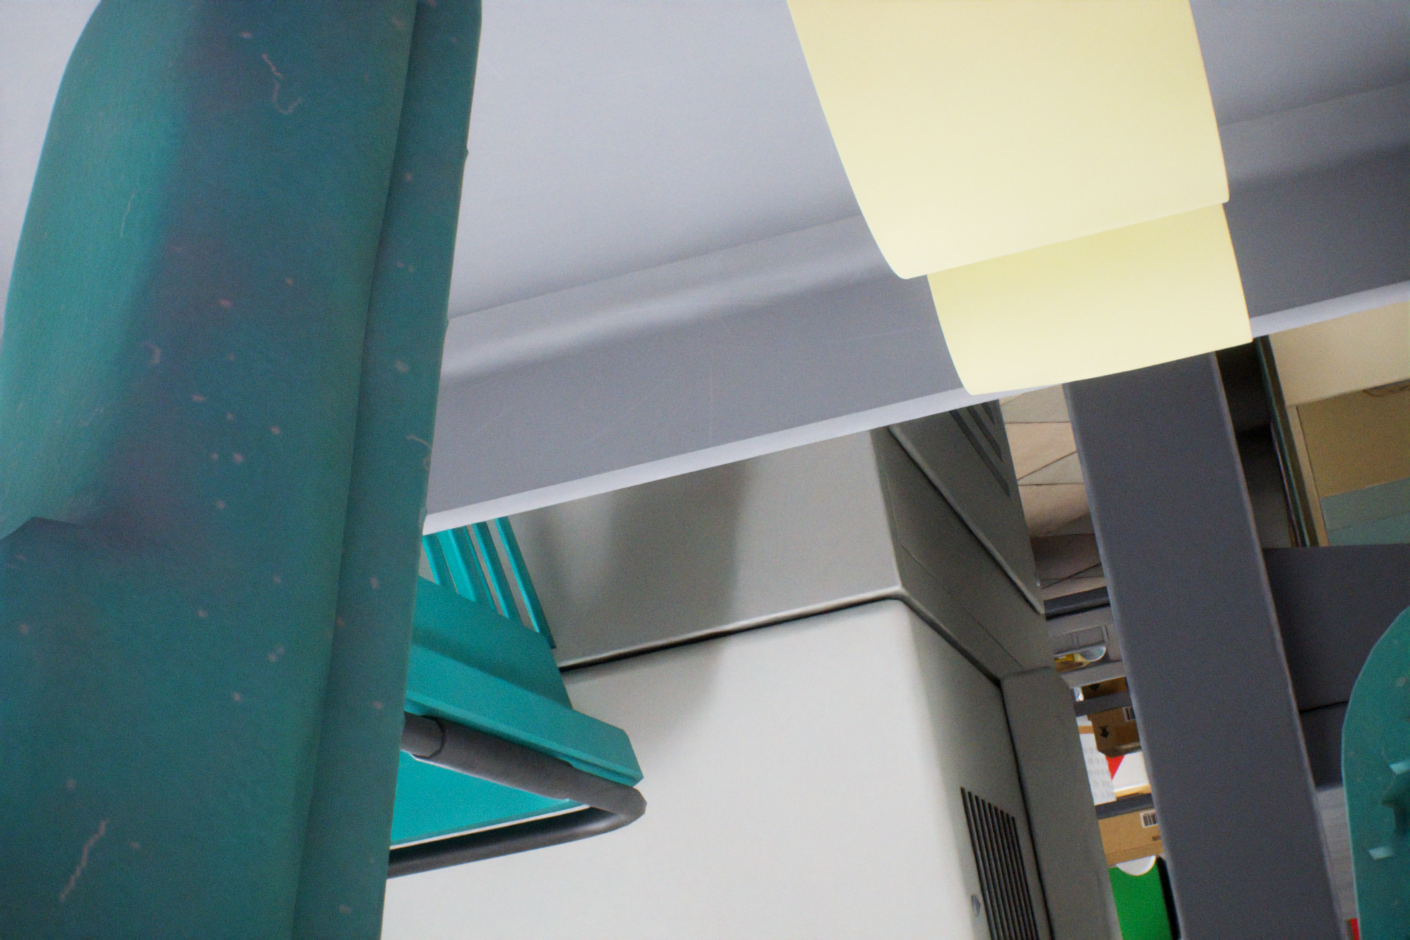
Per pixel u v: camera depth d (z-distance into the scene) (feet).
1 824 0.247
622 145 0.931
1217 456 2.298
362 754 0.278
